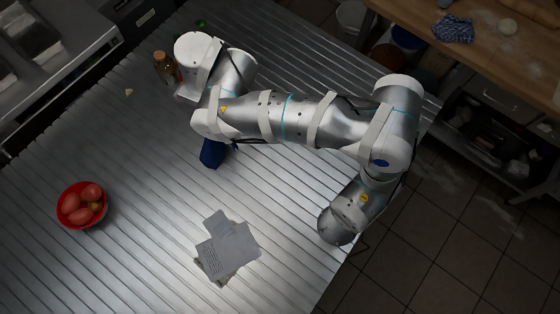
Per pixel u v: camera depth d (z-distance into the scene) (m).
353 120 0.670
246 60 0.838
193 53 0.809
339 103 0.683
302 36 1.711
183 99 0.948
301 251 1.336
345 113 0.675
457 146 2.122
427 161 2.319
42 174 1.424
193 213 1.380
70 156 1.468
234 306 1.271
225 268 1.306
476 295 2.018
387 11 1.649
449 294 2.017
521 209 2.213
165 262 1.310
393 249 2.103
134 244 1.331
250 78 0.846
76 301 1.253
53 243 1.325
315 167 1.475
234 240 1.344
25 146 1.576
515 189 2.051
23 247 1.317
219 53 0.898
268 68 1.638
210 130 0.793
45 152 1.459
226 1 1.782
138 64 1.630
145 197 1.399
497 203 2.223
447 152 2.345
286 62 1.667
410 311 1.979
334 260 1.338
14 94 1.439
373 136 0.639
